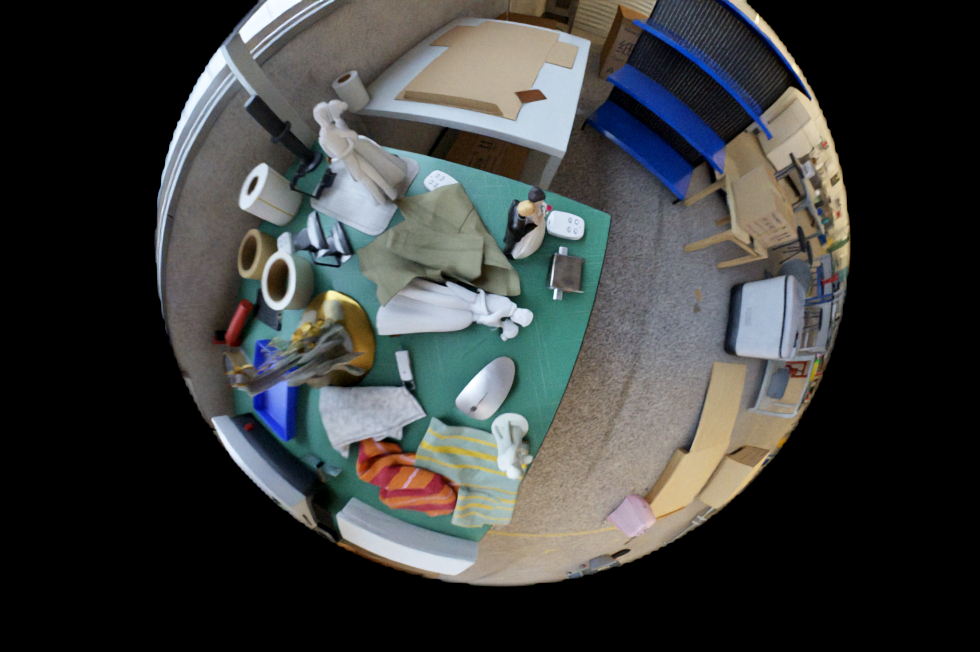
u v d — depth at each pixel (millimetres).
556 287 288
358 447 221
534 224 242
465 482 212
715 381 926
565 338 296
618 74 955
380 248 317
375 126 659
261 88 174
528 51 568
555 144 449
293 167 358
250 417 168
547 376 280
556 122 470
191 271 138
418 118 476
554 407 266
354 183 346
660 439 846
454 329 264
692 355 1012
